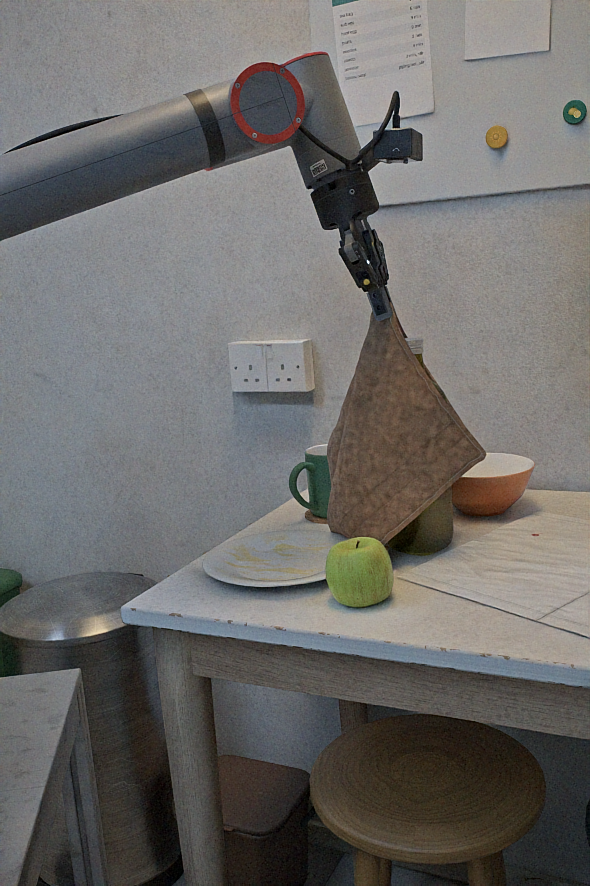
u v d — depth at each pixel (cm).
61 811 153.5
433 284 137.6
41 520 185.1
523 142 126.4
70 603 155.2
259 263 150.0
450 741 122.3
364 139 136.4
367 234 104.4
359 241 103.3
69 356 172.3
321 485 125.7
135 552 175.9
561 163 124.8
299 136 102.9
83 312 168.5
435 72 129.6
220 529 165.6
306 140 102.5
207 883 108.2
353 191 102.4
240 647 98.7
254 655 98.1
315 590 101.2
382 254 110.5
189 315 158.3
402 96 132.2
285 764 171.1
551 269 129.5
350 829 105.6
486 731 124.1
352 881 160.4
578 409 132.2
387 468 105.9
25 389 179.1
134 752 154.1
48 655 147.0
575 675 78.9
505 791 110.2
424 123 131.9
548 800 148.4
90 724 149.7
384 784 113.6
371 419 106.5
